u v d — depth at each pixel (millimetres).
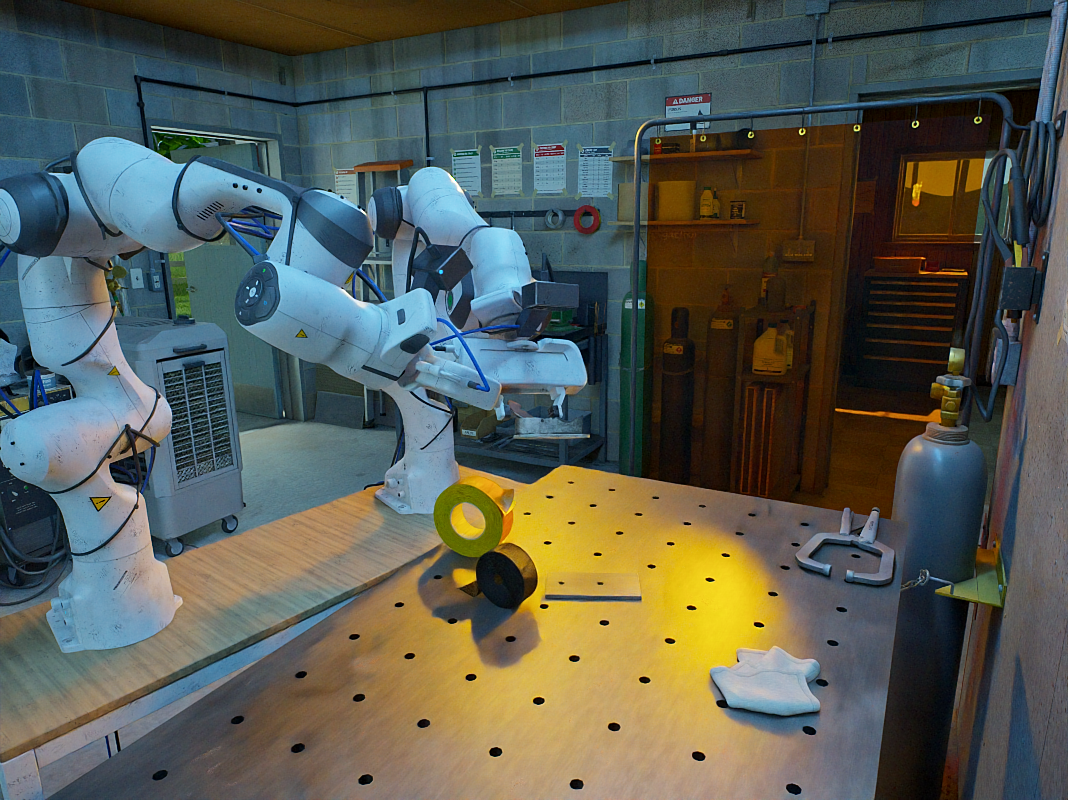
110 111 4038
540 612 1103
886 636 1029
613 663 974
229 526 3545
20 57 3625
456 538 1289
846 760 795
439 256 847
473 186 4595
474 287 1124
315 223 787
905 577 1630
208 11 3975
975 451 1545
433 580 1206
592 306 4264
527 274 1108
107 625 1120
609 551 1303
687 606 1117
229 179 848
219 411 3374
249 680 948
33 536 3009
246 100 4798
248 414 5782
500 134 4424
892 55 3356
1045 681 1001
